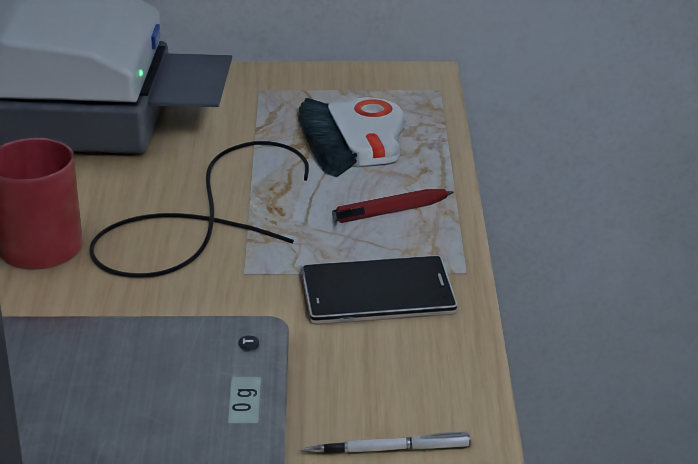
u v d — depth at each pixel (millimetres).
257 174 1593
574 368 2139
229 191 1565
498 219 2007
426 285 1406
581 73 1896
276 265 1448
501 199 1991
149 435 1209
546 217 2007
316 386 1293
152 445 1199
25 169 1469
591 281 2061
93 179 1584
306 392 1286
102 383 1265
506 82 1901
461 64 1887
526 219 2008
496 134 1940
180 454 1190
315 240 1486
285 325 1336
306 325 1367
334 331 1360
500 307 2082
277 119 1696
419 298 1389
